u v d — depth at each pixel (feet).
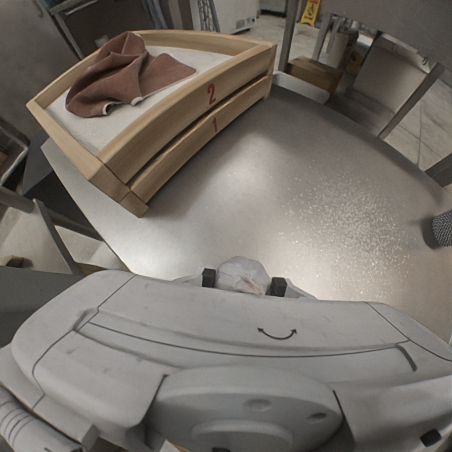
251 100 0.712
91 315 0.194
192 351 0.173
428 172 0.718
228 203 0.621
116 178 0.424
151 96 0.581
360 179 0.624
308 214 0.590
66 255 0.929
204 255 0.569
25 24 1.261
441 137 3.175
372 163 0.647
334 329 0.207
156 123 0.418
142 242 0.597
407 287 0.476
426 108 3.629
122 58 0.578
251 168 0.663
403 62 1.513
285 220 0.588
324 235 0.563
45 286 0.329
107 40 3.375
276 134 0.716
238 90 0.632
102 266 2.028
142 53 0.650
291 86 2.249
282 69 2.388
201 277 0.414
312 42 5.098
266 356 0.173
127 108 0.570
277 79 2.279
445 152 2.986
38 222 0.983
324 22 2.280
